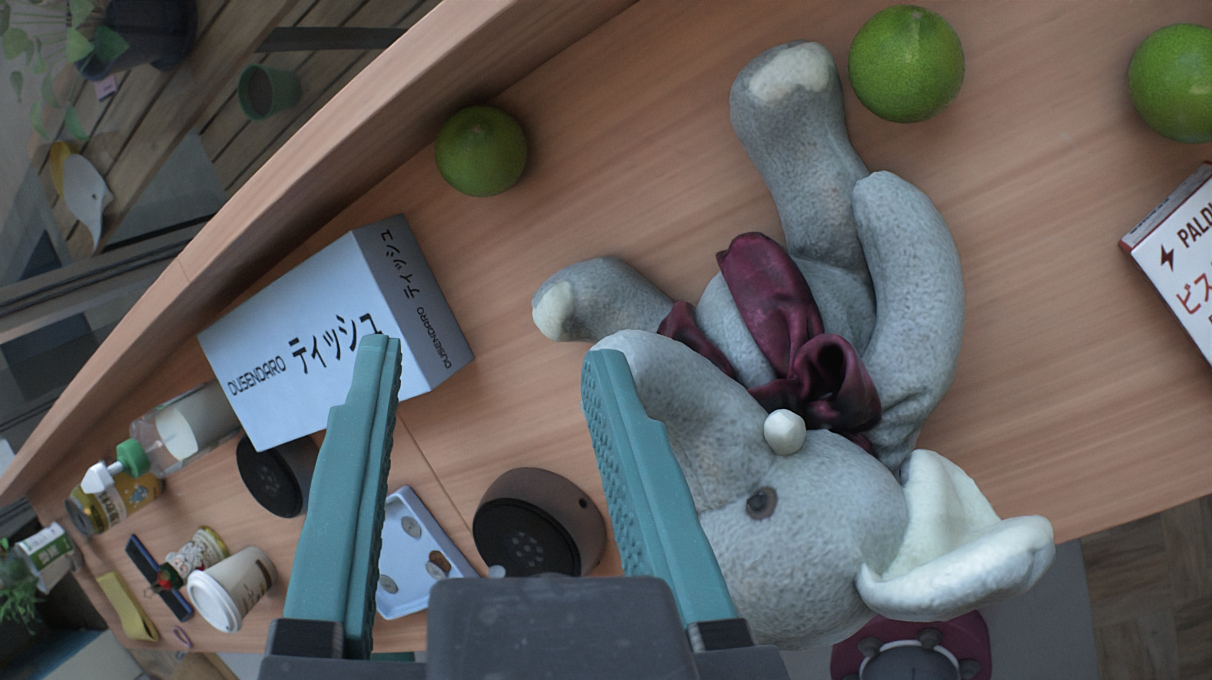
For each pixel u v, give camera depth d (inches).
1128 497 12.50
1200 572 42.58
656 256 15.28
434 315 17.49
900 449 10.58
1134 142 10.43
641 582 3.24
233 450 25.41
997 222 12.07
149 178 39.87
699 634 4.34
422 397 19.72
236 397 20.30
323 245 19.31
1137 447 12.12
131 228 82.56
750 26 12.73
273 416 19.74
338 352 17.44
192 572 27.32
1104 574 46.41
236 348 19.39
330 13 49.53
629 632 2.95
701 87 13.57
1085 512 13.04
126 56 29.79
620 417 6.56
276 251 18.45
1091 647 21.49
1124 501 12.57
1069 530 13.33
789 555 7.97
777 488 8.46
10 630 188.39
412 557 22.51
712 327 12.01
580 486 18.47
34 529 161.96
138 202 79.92
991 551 6.50
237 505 26.91
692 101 13.74
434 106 13.46
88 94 39.61
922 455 9.36
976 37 11.08
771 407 10.09
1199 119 8.26
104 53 26.26
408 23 47.14
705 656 3.81
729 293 12.00
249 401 20.04
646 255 15.37
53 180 43.75
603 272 14.53
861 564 7.75
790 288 10.90
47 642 173.62
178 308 17.67
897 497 8.48
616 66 14.11
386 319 16.30
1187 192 9.81
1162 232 10.03
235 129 57.99
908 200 10.50
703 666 3.74
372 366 6.52
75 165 40.99
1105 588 46.70
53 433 24.61
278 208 14.20
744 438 8.89
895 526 8.14
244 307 18.55
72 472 35.85
